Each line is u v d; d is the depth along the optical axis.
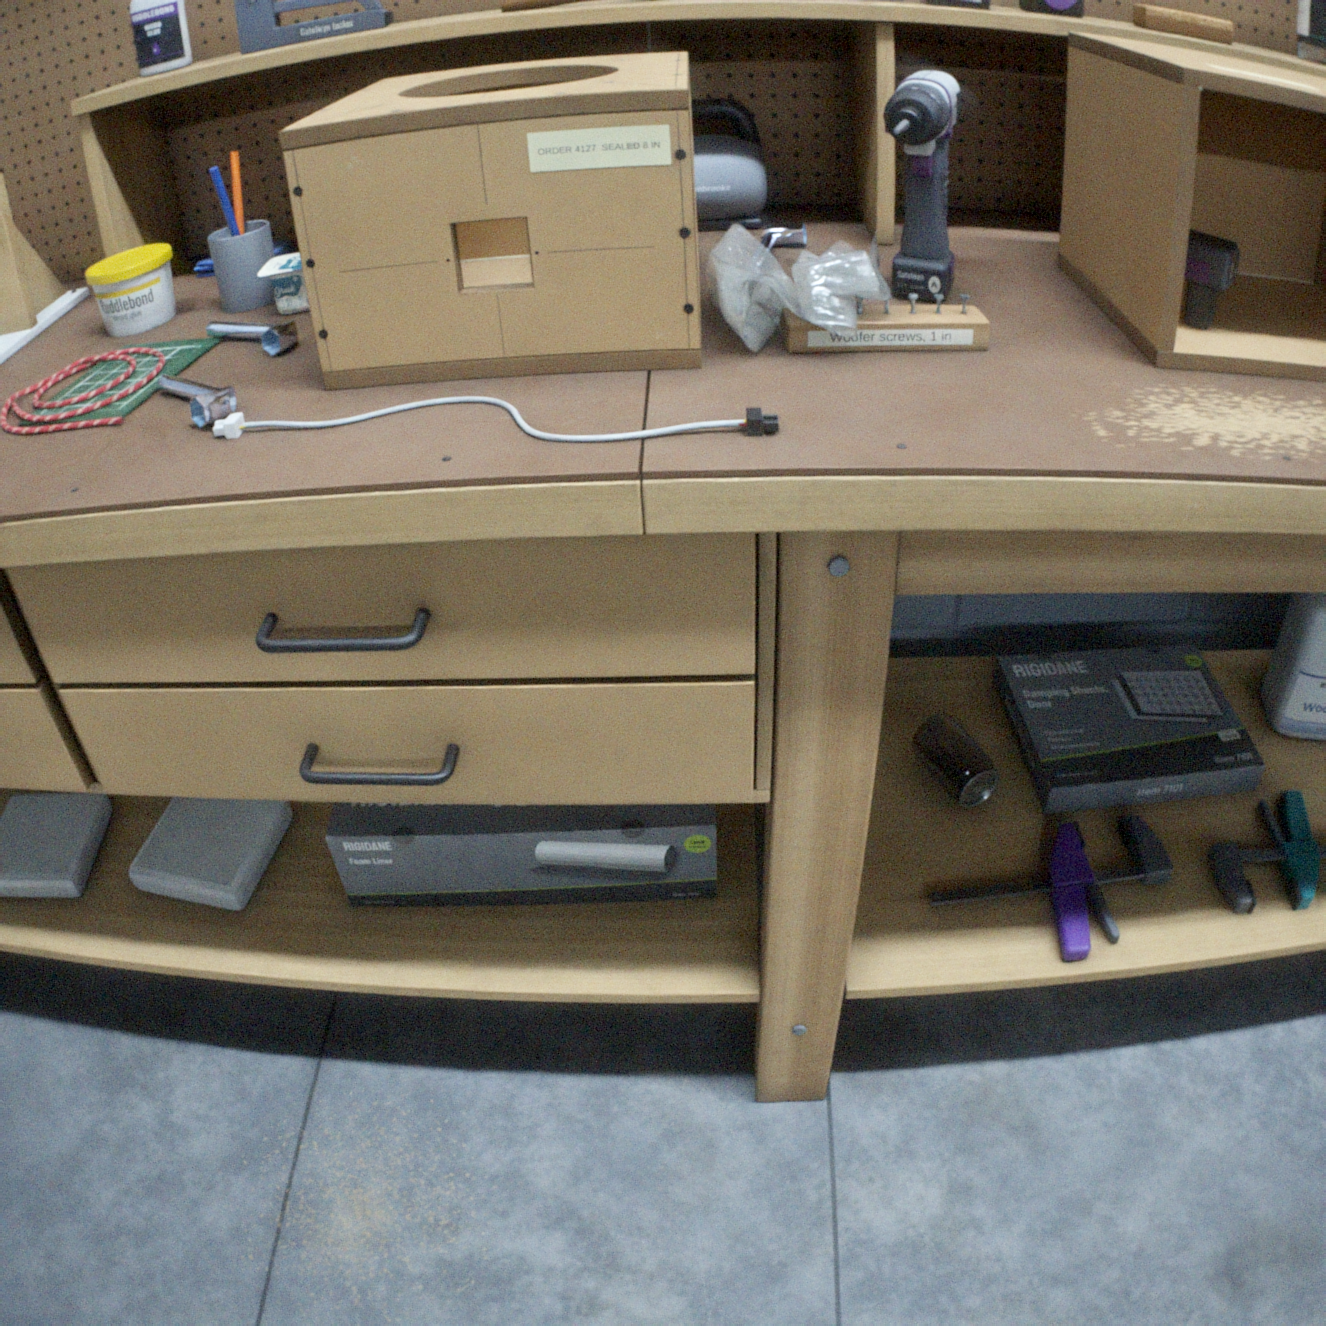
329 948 1.144
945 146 0.831
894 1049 1.249
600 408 0.750
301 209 0.729
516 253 1.026
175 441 0.777
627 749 0.835
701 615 0.754
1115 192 0.813
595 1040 1.300
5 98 1.117
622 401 0.758
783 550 0.739
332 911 1.188
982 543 0.736
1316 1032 1.151
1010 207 1.181
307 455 0.729
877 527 0.683
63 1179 1.116
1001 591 0.759
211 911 1.192
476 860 1.140
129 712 0.847
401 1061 1.284
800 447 0.684
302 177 0.714
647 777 0.852
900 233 1.097
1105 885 1.129
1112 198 0.822
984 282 0.954
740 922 1.145
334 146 0.699
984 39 1.053
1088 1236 0.998
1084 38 0.809
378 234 0.742
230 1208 1.103
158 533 0.715
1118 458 0.656
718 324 0.875
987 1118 1.151
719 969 1.096
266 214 1.239
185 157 1.188
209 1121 1.205
